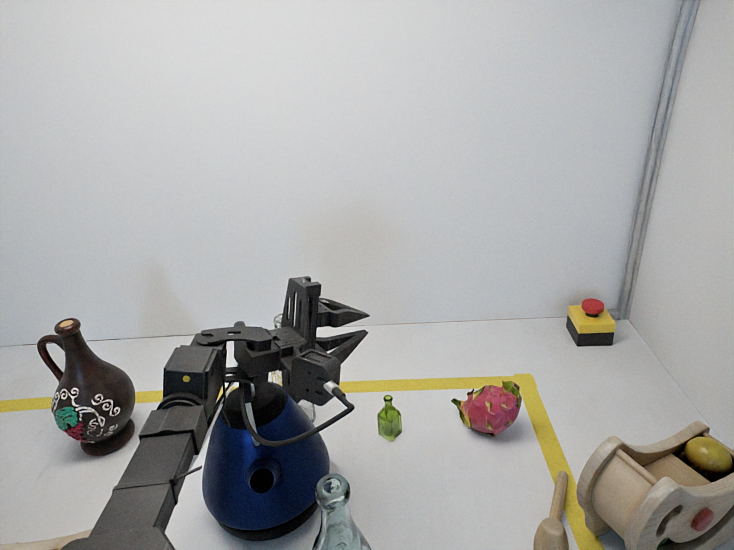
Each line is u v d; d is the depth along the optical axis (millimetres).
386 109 971
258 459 701
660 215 1008
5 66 942
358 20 904
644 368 1026
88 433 867
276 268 1124
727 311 836
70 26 912
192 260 1115
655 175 1010
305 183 1036
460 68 939
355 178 1032
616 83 953
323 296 1156
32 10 903
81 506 836
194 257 1111
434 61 934
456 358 1076
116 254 1108
